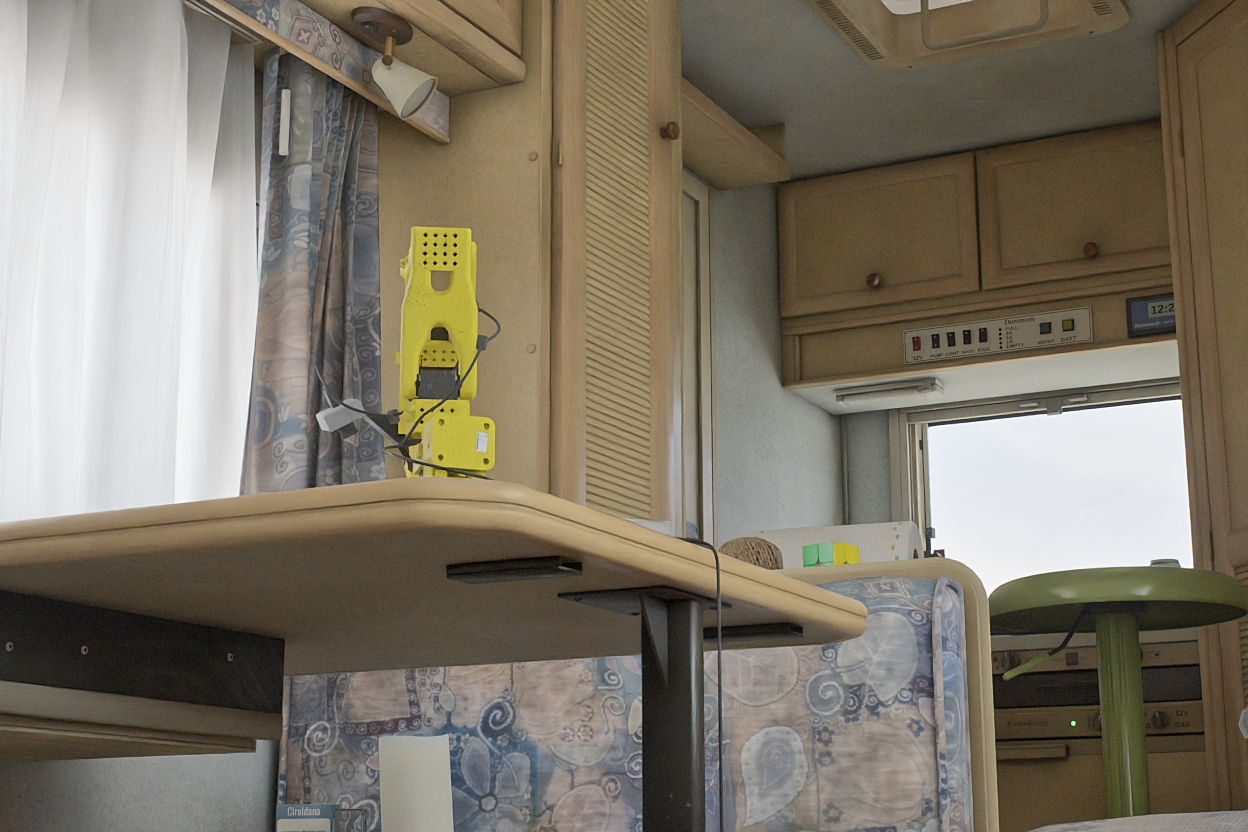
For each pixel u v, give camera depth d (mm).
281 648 1762
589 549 1311
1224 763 3251
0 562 1357
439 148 2759
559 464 2603
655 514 2822
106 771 2262
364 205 2639
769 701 2224
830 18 3486
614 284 2802
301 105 2530
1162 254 3922
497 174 2705
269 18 2398
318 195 2540
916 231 4184
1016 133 4081
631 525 1364
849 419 4566
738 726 2236
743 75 3783
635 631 1723
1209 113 3428
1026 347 4036
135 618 1594
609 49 2875
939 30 3655
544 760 2326
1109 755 2798
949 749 2142
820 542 2660
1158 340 3904
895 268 4188
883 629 2182
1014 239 4080
